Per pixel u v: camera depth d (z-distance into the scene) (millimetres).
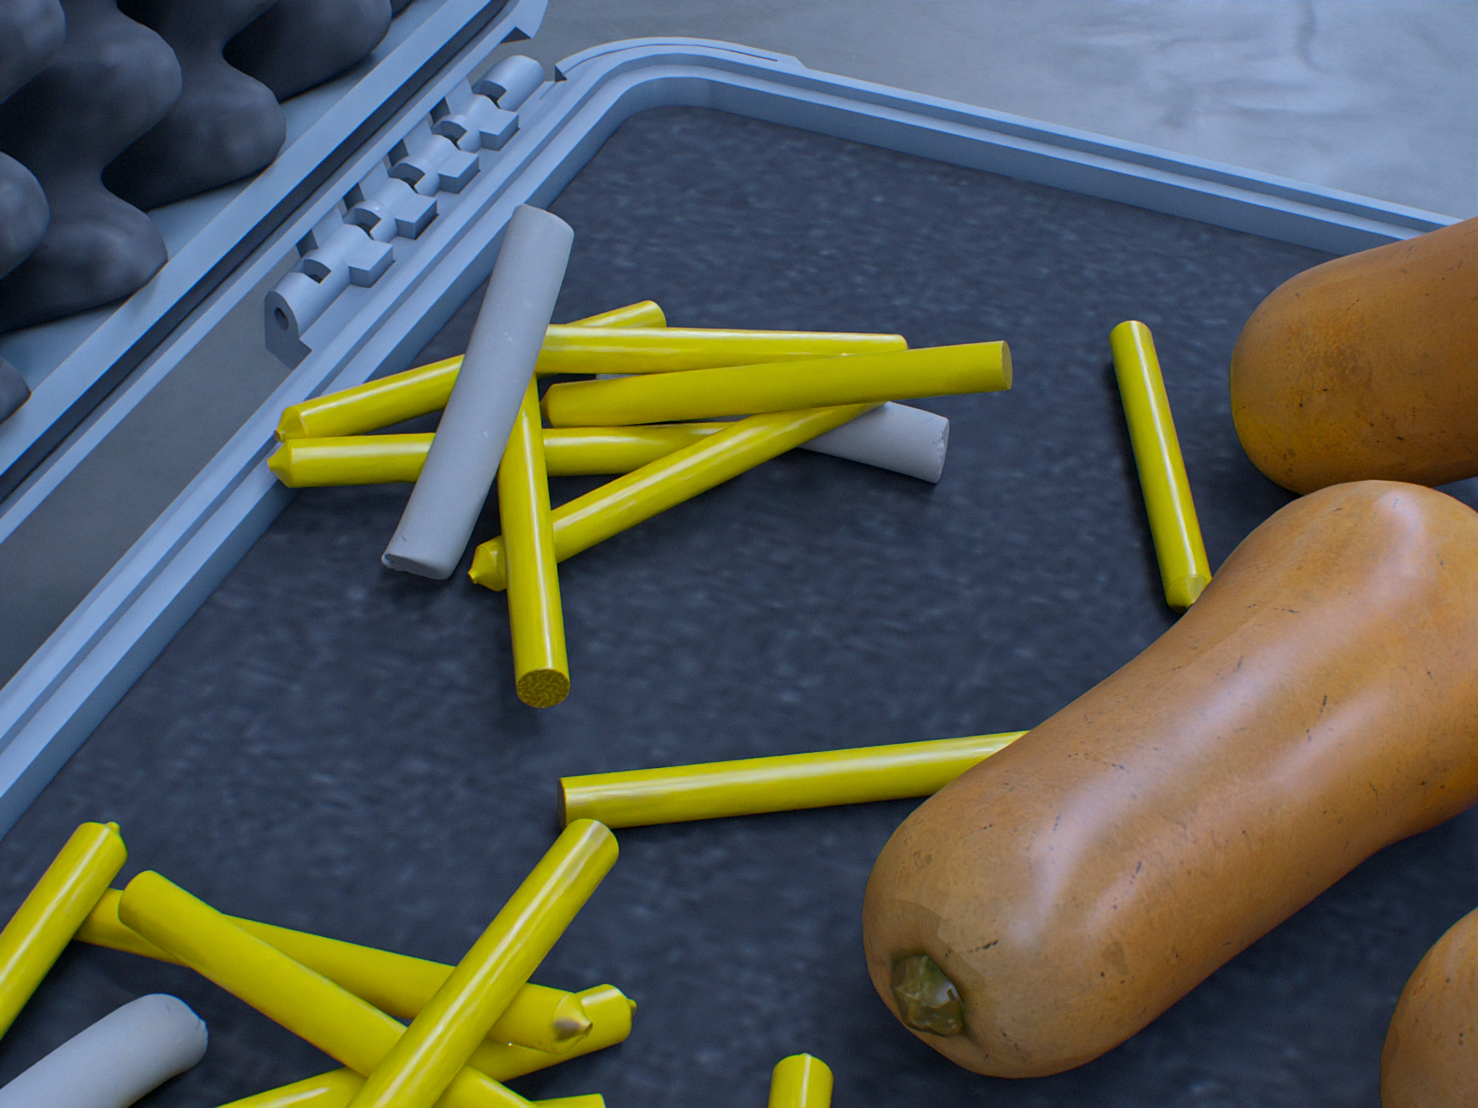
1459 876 480
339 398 542
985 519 554
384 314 581
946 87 1037
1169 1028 446
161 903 414
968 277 626
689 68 683
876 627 524
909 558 542
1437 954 390
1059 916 405
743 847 474
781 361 559
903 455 555
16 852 459
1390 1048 392
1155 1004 418
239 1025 433
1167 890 413
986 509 556
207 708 492
